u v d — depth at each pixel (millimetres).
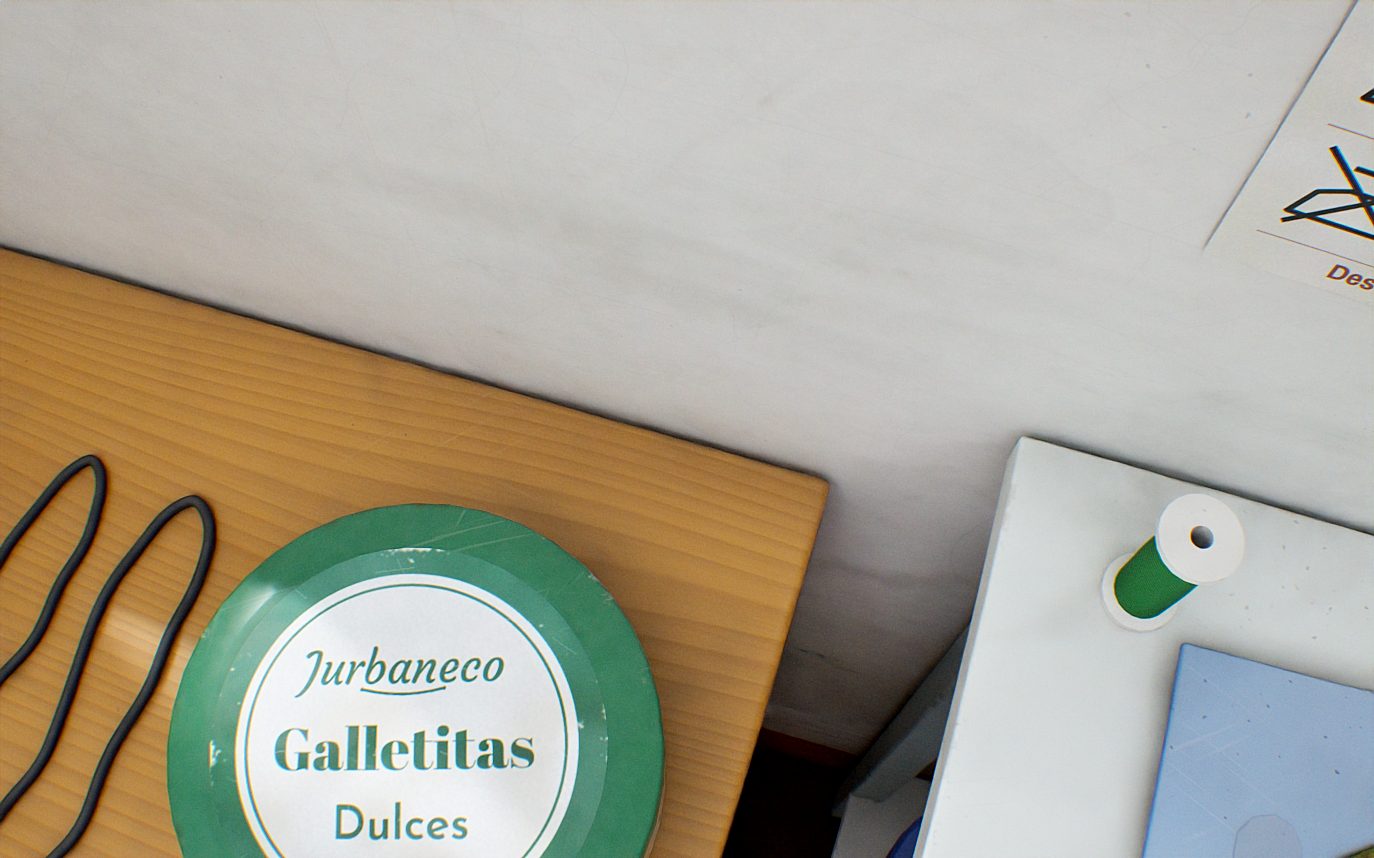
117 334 506
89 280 519
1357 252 260
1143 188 269
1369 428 327
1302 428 339
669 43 275
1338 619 363
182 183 418
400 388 494
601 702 373
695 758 430
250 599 388
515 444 483
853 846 938
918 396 400
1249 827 326
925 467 450
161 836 414
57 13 332
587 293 404
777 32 260
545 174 344
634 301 400
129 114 380
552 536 466
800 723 996
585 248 377
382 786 361
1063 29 232
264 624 383
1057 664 359
